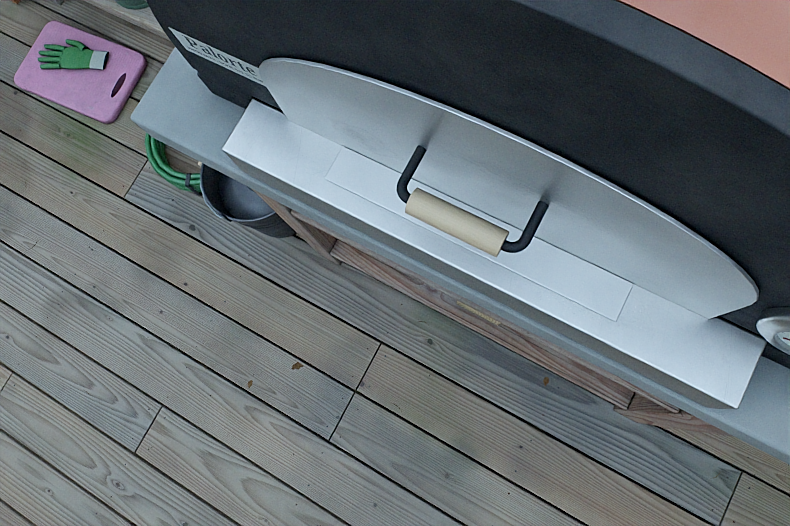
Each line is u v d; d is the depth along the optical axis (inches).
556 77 13.06
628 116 13.02
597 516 53.68
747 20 11.17
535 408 56.59
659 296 22.24
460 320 53.99
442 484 56.06
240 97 28.02
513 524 54.43
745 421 23.33
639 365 22.62
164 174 64.26
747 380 21.15
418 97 17.12
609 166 15.55
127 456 60.62
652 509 53.24
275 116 26.22
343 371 59.87
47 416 62.79
